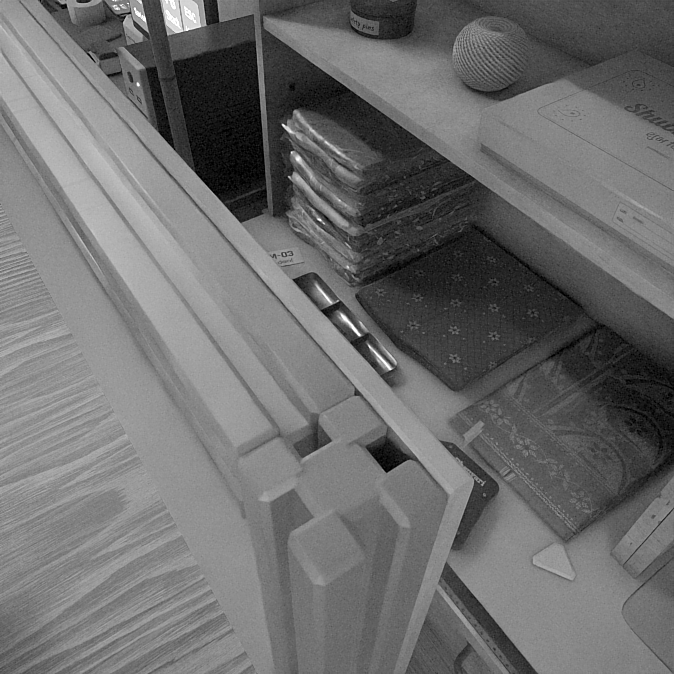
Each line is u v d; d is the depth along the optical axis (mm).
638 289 577
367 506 117
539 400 912
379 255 1048
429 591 158
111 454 925
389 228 1028
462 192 1098
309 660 149
